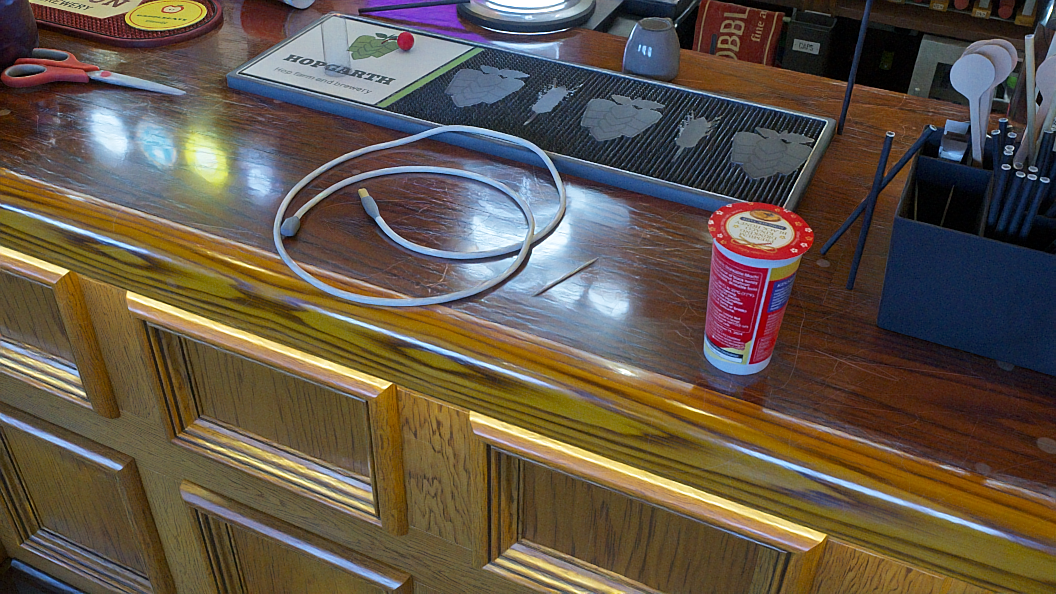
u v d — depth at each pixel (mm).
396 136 1003
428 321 774
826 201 921
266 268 825
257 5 1264
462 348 758
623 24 1301
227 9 1252
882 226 889
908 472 659
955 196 797
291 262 822
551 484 973
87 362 1173
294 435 1119
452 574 1117
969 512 639
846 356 750
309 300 803
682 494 866
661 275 826
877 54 3014
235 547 1323
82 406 1228
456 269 828
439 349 764
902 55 2984
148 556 1391
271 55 1118
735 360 723
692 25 2878
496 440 924
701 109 1045
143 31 1182
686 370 734
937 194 803
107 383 1203
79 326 1141
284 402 1092
